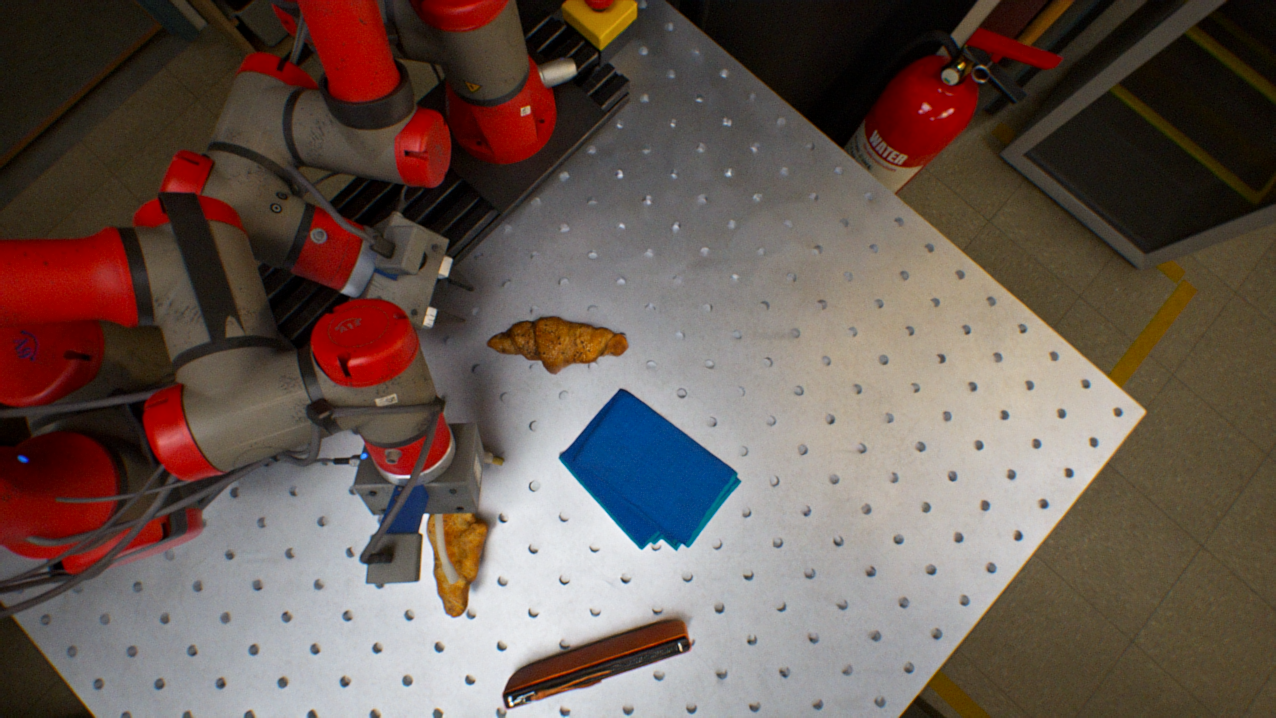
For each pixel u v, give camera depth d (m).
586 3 0.660
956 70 0.791
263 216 0.429
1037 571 1.323
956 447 0.652
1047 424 0.656
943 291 0.680
